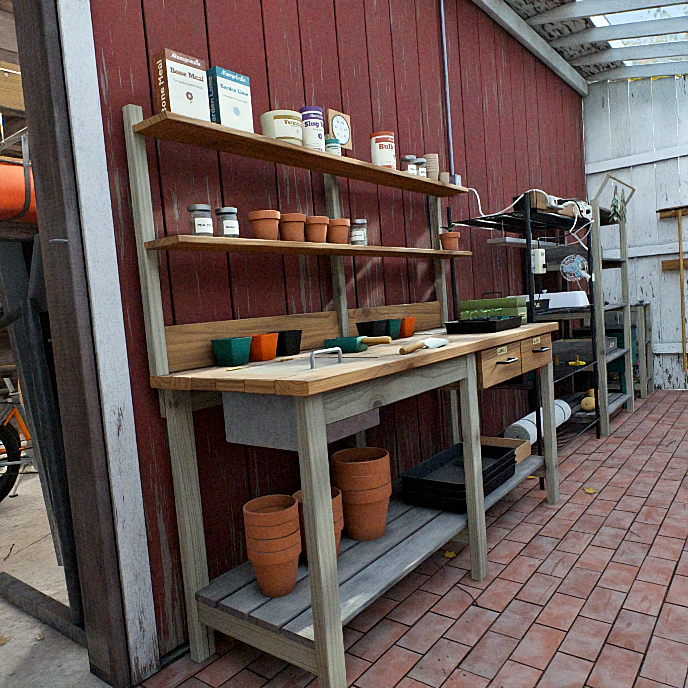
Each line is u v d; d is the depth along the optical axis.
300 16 2.220
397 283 2.744
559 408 3.549
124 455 1.576
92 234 1.514
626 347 4.423
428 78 3.022
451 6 3.252
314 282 2.258
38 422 2.065
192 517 1.660
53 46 1.460
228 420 1.580
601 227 5.396
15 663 1.740
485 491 2.241
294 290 2.165
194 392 1.722
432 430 2.986
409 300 2.840
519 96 4.079
